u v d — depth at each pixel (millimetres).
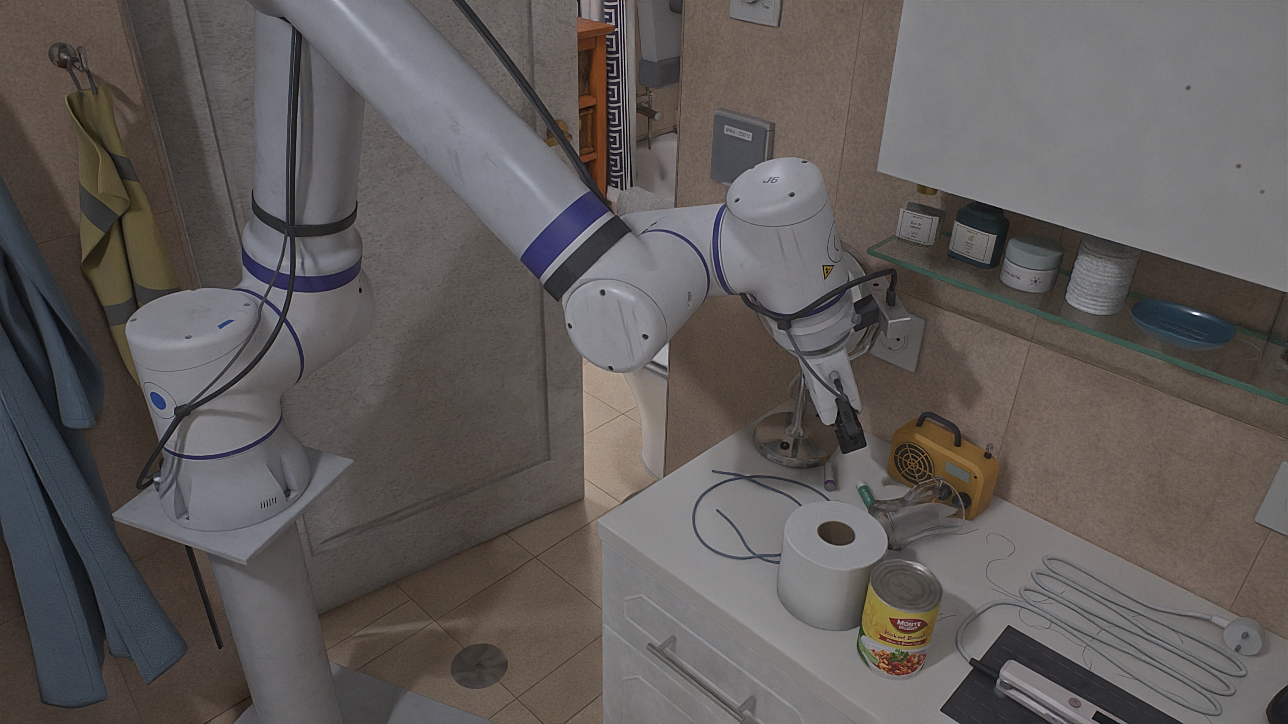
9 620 1480
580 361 2232
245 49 1481
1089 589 1081
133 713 1718
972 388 1203
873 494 1230
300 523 1948
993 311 1141
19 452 1237
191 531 1233
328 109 1094
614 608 1233
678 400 1647
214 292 1214
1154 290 996
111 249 1309
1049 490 1178
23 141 1238
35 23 1197
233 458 1206
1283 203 737
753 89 1277
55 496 1281
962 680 970
